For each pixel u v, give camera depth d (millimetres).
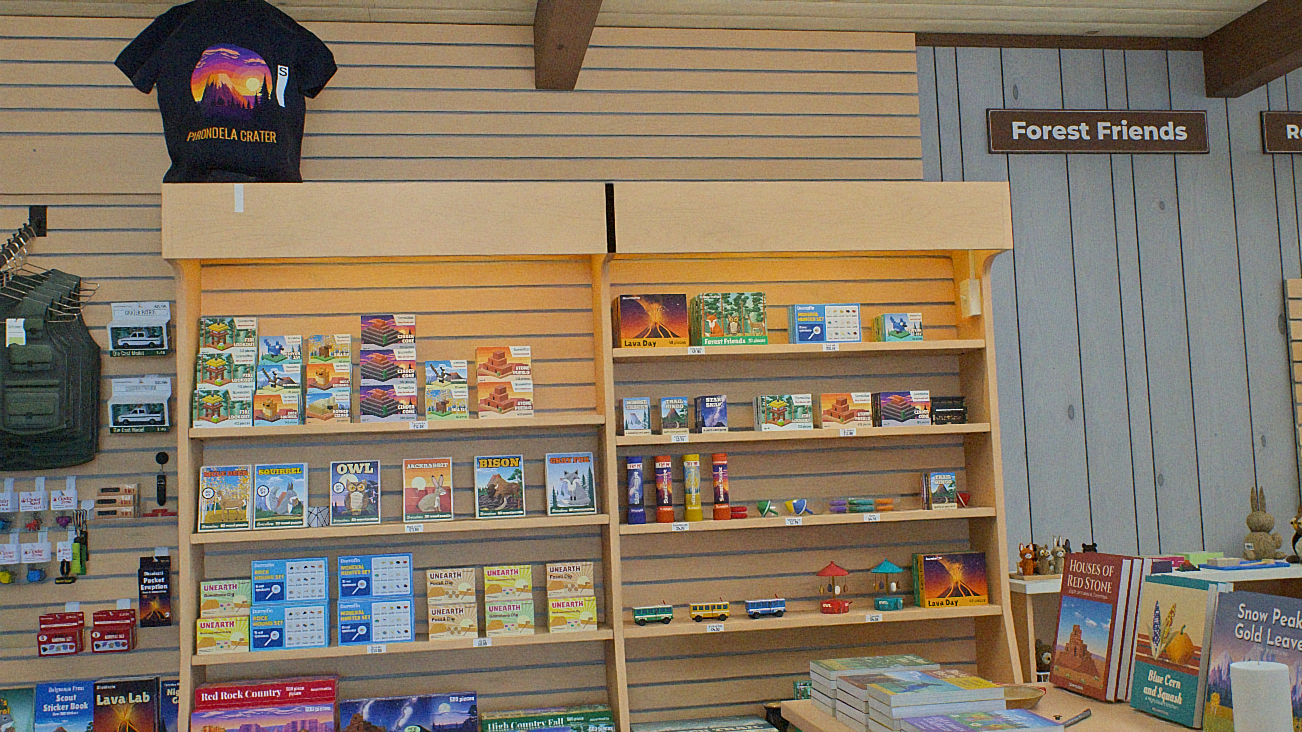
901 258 4020
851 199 3593
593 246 3459
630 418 3627
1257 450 4469
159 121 3927
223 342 3552
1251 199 4549
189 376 3449
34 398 3455
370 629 3456
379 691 3634
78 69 3900
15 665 3728
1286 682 1662
